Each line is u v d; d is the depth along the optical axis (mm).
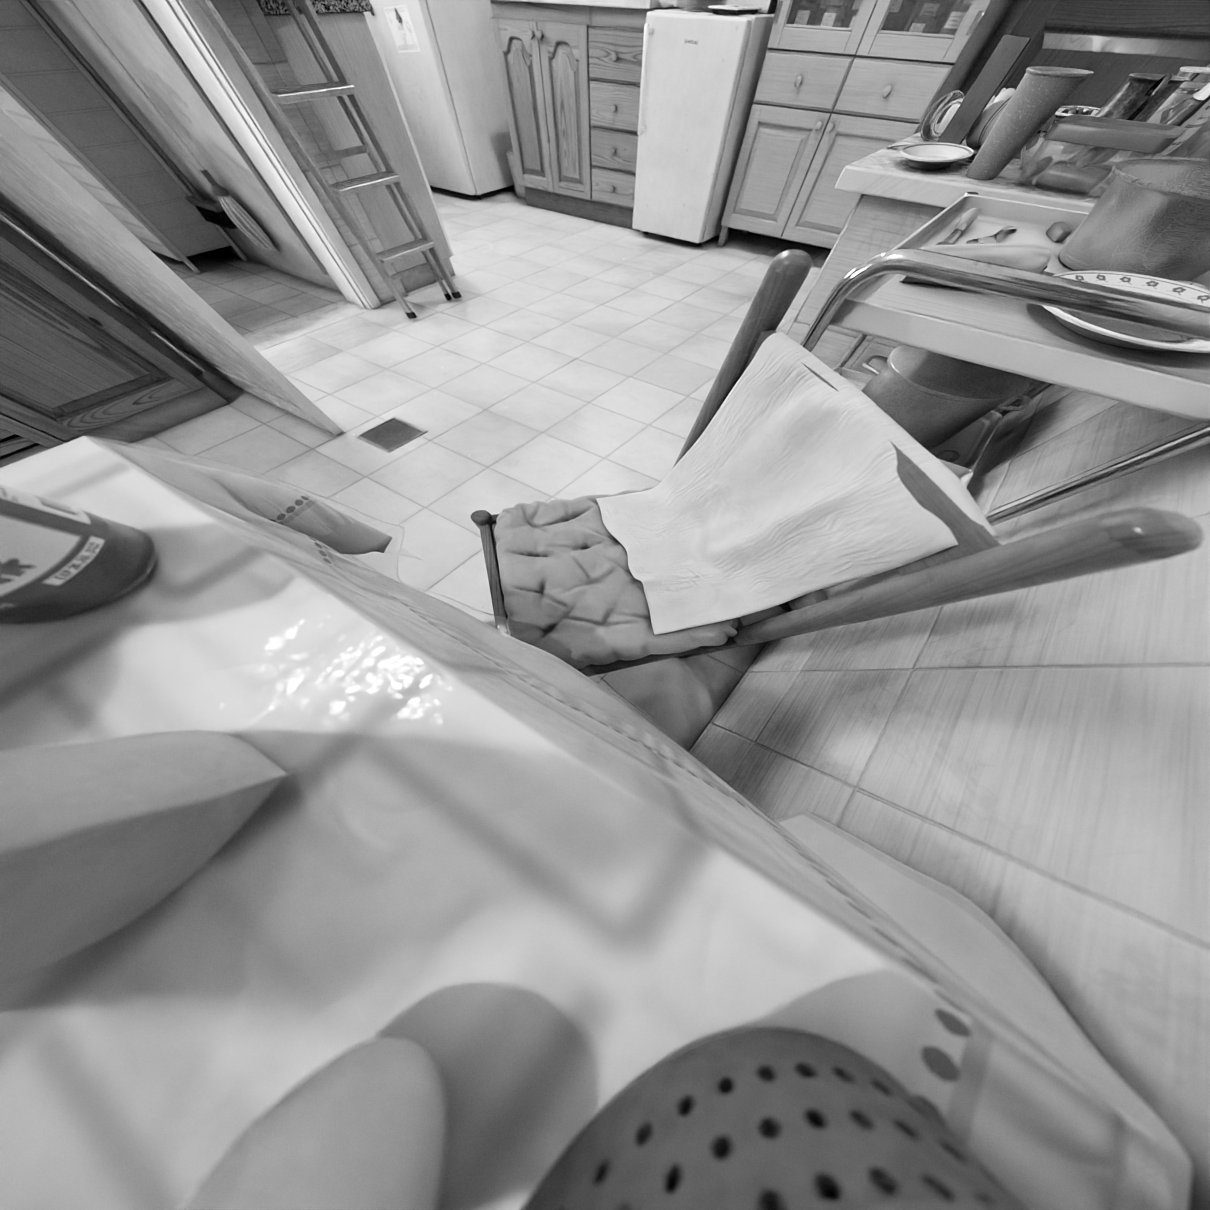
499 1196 104
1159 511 145
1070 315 310
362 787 155
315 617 195
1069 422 534
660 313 1811
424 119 2292
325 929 132
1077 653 275
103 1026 120
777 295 293
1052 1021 150
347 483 1190
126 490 239
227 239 1946
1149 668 231
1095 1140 111
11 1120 110
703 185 1938
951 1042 121
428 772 159
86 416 1128
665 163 1938
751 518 411
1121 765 207
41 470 247
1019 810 230
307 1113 86
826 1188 83
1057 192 519
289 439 1294
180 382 1230
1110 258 401
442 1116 98
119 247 744
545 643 444
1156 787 190
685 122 1768
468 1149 108
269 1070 115
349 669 181
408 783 156
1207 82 615
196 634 189
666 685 871
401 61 2085
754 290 1959
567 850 145
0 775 97
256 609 197
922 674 391
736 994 126
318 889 138
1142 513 147
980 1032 122
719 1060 110
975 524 213
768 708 635
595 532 528
